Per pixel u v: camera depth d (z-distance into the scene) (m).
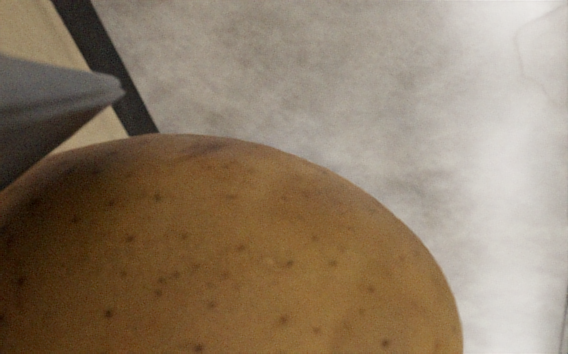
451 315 0.074
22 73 0.051
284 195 0.074
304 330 0.063
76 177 0.077
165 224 0.069
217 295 0.064
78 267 0.066
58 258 0.068
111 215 0.070
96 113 0.074
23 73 0.051
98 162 0.079
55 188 0.076
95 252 0.067
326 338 0.063
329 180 0.082
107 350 0.062
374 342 0.065
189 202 0.071
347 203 0.077
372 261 0.069
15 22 1.128
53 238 0.069
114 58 1.397
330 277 0.066
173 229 0.068
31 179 0.080
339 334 0.064
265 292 0.064
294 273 0.065
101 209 0.071
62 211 0.072
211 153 0.079
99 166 0.078
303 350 0.063
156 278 0.065
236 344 0.062
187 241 0.067
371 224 0.074
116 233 0.068
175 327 0.063
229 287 0.064
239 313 0.063
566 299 1.673
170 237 0.067
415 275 0.072
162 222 0.069
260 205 0.071
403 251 0.073
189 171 0.075
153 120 1.551
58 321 0.064
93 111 0.067
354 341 0.064
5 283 0.068
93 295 0.065
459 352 0.075
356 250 0.069
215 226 0.068
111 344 0.063
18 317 0.065
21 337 0.064
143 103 1.509
